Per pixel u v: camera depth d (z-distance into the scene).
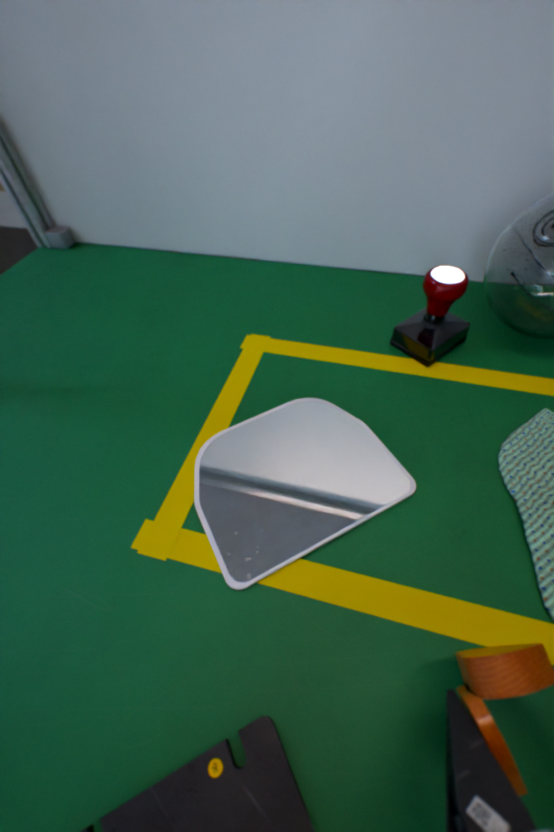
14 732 0.234
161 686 0.246
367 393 0.398
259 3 0.369
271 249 0.564
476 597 0.270
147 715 0.236
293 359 0.437
